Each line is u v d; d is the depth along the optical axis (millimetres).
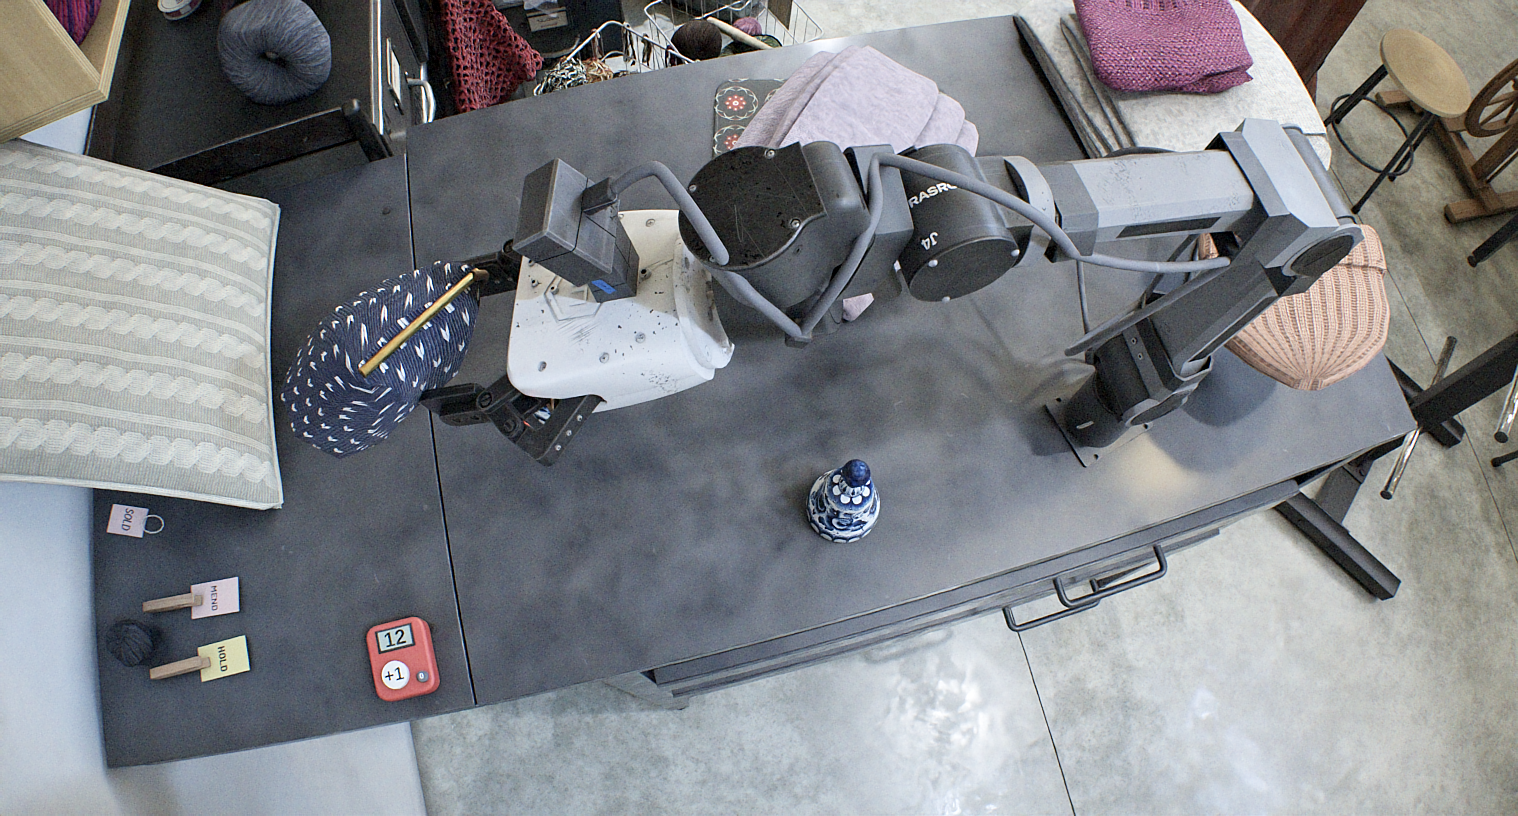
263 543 815
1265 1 1980
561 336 436
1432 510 1887
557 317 441
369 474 846
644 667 785
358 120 944
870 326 918
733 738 1692
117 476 698
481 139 1002
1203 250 859
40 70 628
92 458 671
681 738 1690
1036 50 1057
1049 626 1784
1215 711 1714
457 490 843
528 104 1022
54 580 735
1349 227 463
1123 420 765
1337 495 1830
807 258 369
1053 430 879
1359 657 1752
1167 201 431
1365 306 765
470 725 1684
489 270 497
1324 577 1824
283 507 830
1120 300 938
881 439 872
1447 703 1704
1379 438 883
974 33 1082
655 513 839
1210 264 467
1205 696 1726
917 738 1697
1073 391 891
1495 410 1996
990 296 935
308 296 920
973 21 1091
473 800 1628
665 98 1027
